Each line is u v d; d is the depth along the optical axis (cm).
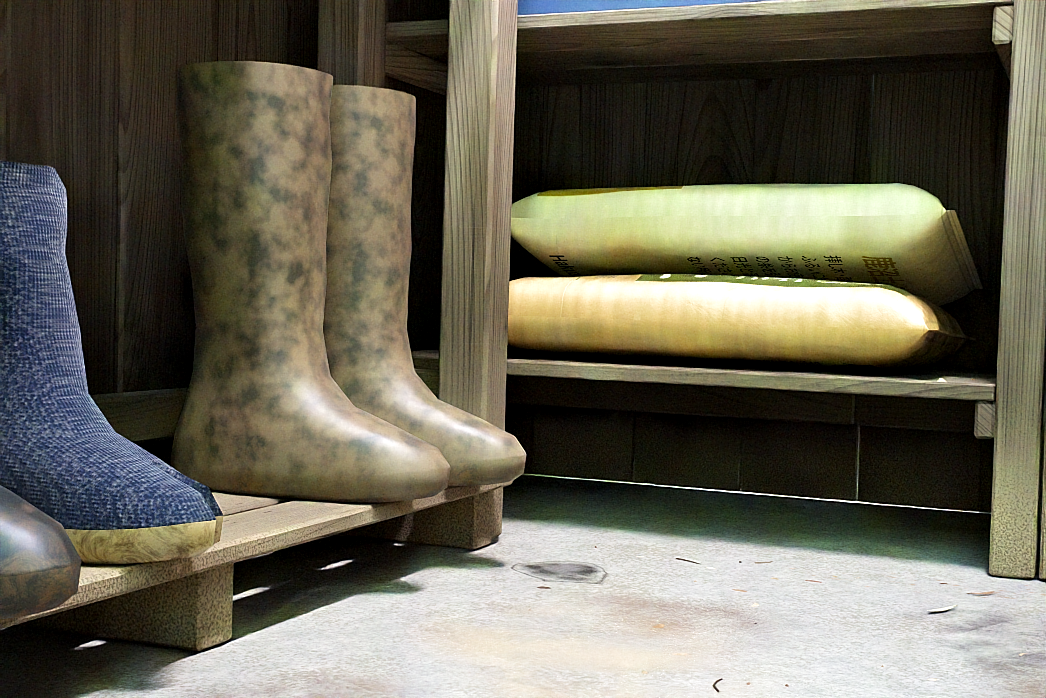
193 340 145.6
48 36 124.5
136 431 131.4
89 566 86.0
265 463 116.1
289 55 160.2
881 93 177.2
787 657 99.3
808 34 147.7
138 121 136.0
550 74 178.5
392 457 113.9
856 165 178.5
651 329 147.4
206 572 95.6
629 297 148.8
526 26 149.4
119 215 134.1
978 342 173.2
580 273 168.3
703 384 142.7
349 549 135.8
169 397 135.7
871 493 178.7
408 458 114.0
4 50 119.6
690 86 186.7
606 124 191.4
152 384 139.7
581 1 147.6
